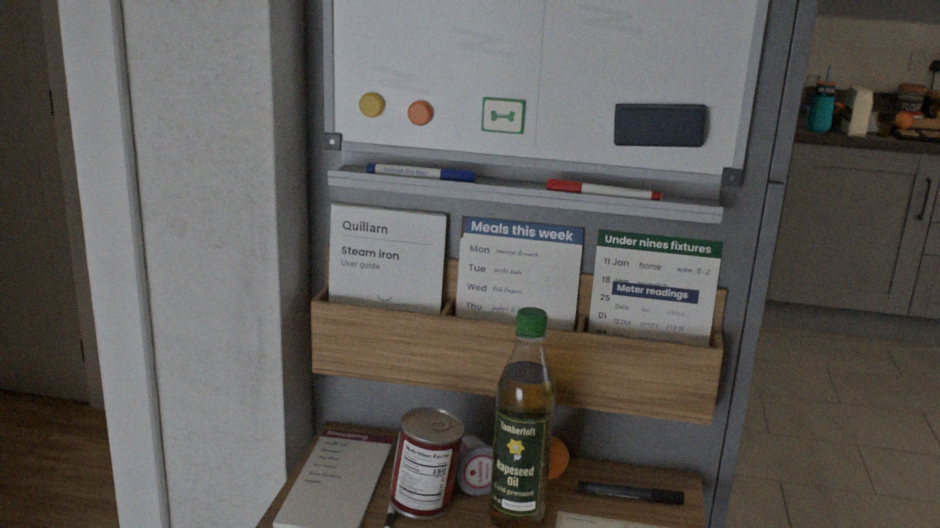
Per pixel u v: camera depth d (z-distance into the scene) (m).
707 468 1.182
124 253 1.092
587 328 1.136
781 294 3.961
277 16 0.996
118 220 1.078
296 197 1.115
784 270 3.921
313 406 1.271
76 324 3.071
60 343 3.107
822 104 3.664
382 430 1.249
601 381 1.097
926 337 3.971
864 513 2.789
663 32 0.990
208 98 1.021
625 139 1.014
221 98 1.019
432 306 1.142
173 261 1.106
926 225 3.742
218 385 1.158
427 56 1.048
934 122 3.837
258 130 1.024
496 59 1.035
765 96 1.004
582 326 1.098
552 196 1.026
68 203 2.887
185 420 1.188
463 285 1.138
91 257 1.103
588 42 1.009
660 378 1.081
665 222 1.076
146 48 1.014
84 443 2.956
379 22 1.045
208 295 1.113
